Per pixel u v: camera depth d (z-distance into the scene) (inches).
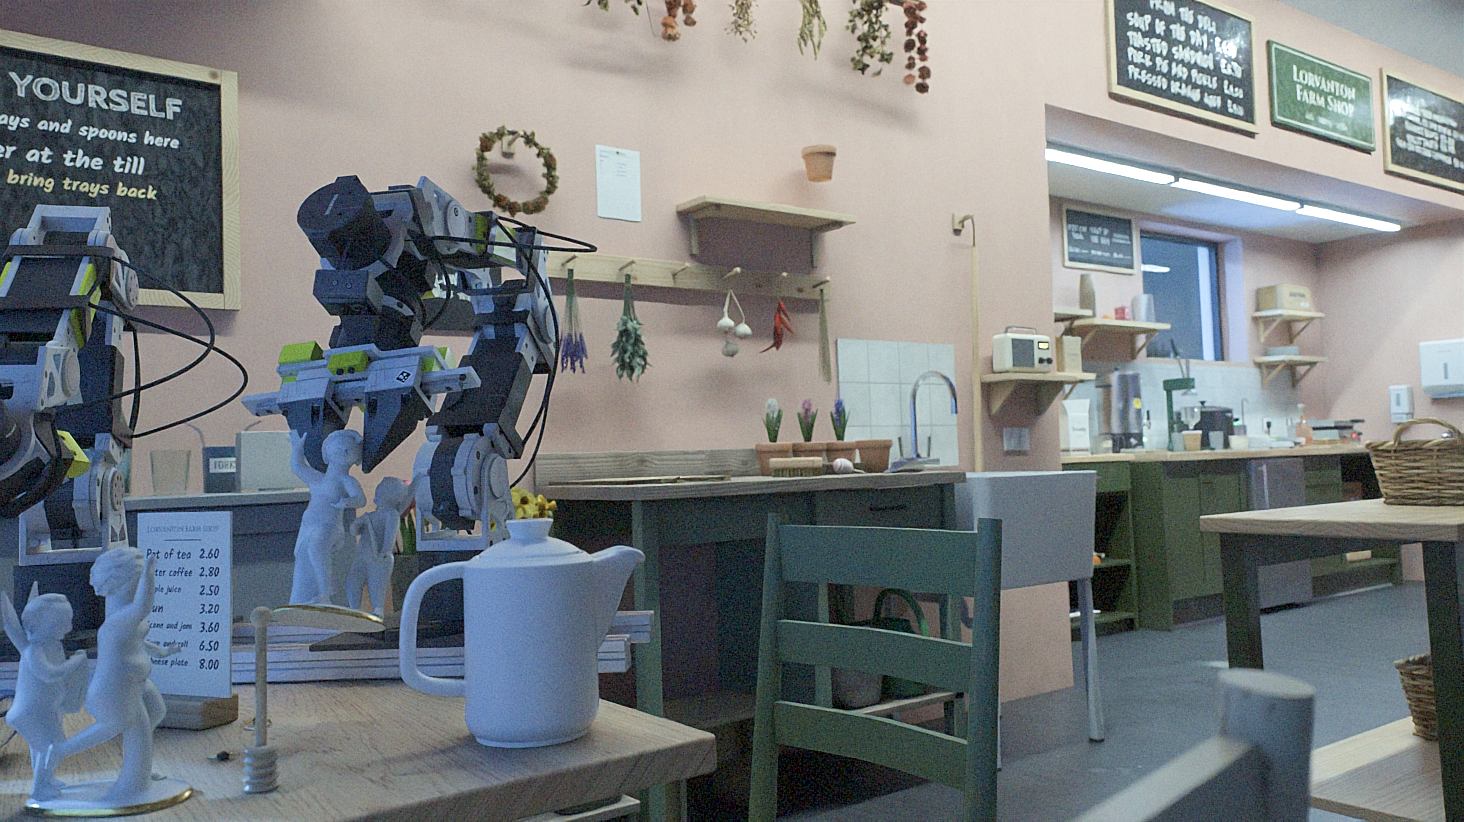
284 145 104.49
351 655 39.96
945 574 47.81
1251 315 286.37
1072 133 193.22
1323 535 73.62
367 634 40.95
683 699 117.22
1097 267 246.43
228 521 33.75
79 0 95.32
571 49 123.99
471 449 42.07
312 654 40.05
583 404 121.85
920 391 153.96
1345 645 198.69
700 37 135.10
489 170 116.93
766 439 137.17
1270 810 12.53
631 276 125.78
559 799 27.12
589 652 30.44
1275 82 219.02
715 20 136.69
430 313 111.63
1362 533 71.68
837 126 148.09
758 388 136.94
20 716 25.39
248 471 87.66
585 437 121.72
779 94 142.23
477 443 42.33
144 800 25.32
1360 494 282.50
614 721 32.06
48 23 93.85
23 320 39.85
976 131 165.33
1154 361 258.94
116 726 25.24
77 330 40.78
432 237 38.16
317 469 34.28
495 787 26.17
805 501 114.15
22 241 42.82
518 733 29.14
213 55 101.33
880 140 152.88
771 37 142.04
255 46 103.58
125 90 96.34
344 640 40.13
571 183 122.81
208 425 98.91
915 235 155.89
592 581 30.84
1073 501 135.61
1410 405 288.25
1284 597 240.54
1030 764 128.42
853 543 52.47
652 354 127.78
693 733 30.32
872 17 147.83
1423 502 86.16
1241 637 79.24
